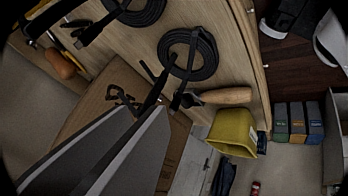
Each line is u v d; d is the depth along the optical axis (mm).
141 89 276
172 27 147
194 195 1033
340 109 839
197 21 129
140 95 274
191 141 1026
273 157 1322
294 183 1018
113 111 57
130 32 176
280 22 527
